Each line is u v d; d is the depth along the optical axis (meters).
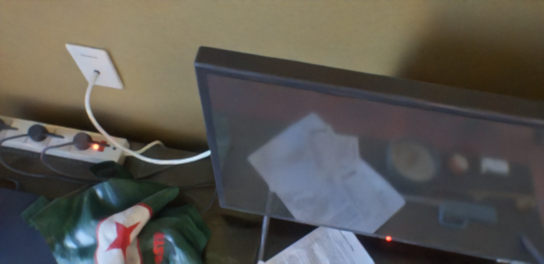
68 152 0.781
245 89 0.335
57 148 0.787
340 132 0.370
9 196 0.720
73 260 0.656
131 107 0.810
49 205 0.672
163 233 0.651
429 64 0.526
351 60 0.548
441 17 0.452
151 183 0.744
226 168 0.514
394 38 0.495
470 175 0.400
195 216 0.719
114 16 0.560
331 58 0.552
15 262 0.661
